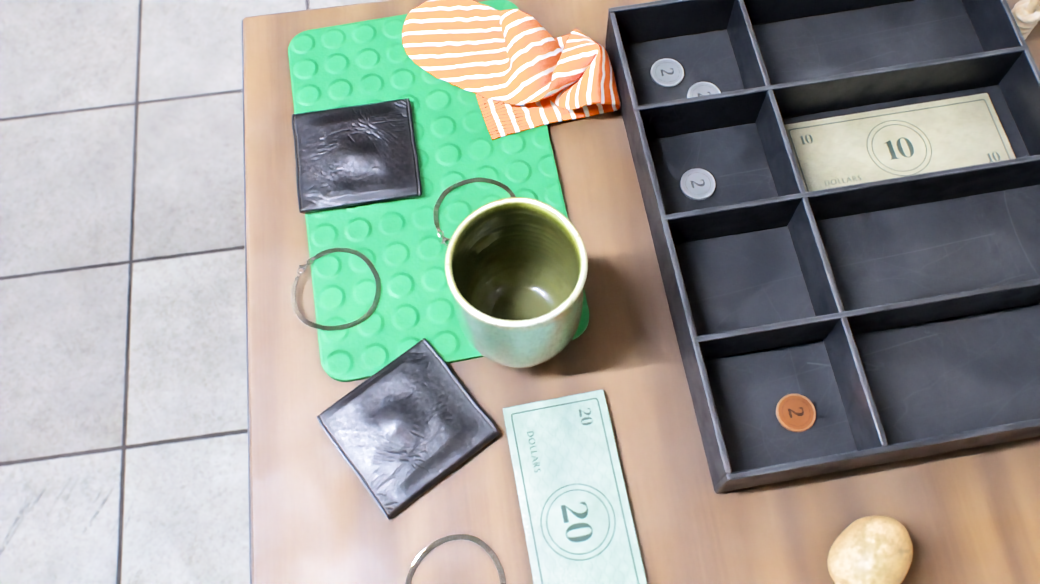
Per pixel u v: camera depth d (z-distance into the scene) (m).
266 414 0.591
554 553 0.550
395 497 0.563
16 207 1.504
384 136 0.655
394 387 0.587
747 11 0.681
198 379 1.385
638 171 0.643
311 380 0.600
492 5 0.709
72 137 1.554
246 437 1.350
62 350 1.407
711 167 0.651
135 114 1.570
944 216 0.634
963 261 0.620
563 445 0.575
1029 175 0.624
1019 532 0.555
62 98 1.585
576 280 0.524
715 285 0.616
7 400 1.377
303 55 0.694
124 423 1.361
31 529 1.303
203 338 1.411
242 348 1.403
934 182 0.608
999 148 0.649
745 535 0.557
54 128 1.562
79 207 1.502
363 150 0.648
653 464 0.575
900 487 0.567
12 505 1.317
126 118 1.567
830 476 0.570
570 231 0.526
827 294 0.579
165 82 1.594
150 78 1.598
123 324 1.422
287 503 0.569
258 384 0.599
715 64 0.685
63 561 1.286
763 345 0.588
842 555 0.517
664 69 0.682
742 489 0.568
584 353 0.604
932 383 0.588
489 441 0.577
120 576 1.277
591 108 0.674
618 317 0.613
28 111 1.576
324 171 0.645
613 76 0.662
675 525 0.560
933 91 0.667
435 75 0.683
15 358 1.403
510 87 0.669
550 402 0.586
